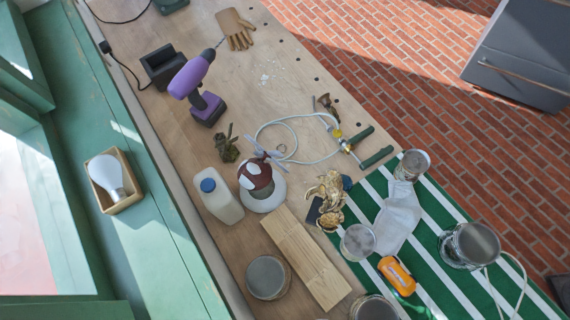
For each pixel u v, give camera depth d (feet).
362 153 3.115
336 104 3.392
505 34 5.330
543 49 5.181
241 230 2.891
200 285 1.720
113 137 2.198
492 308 2.442
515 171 5.817
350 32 7.677
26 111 2.036
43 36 2.726
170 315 1.668
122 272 1.789
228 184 2.920
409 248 2.687
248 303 2.621
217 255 2.685
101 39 3.882
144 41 4.081
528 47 5.291
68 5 2.879
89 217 1.954
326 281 2.584
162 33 4.115
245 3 4.220
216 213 2.475
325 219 2.588
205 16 4.181
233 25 3.969
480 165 5.927
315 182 3.028
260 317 2.566
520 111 6.338
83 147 2.185
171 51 3.677
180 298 1.701
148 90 3.717
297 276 2.676
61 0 2.921
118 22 4.258
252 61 3.765
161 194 1.977
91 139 2.208
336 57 7.377
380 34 7.562
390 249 2.660
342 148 3.075
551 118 6.211
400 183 2.856
